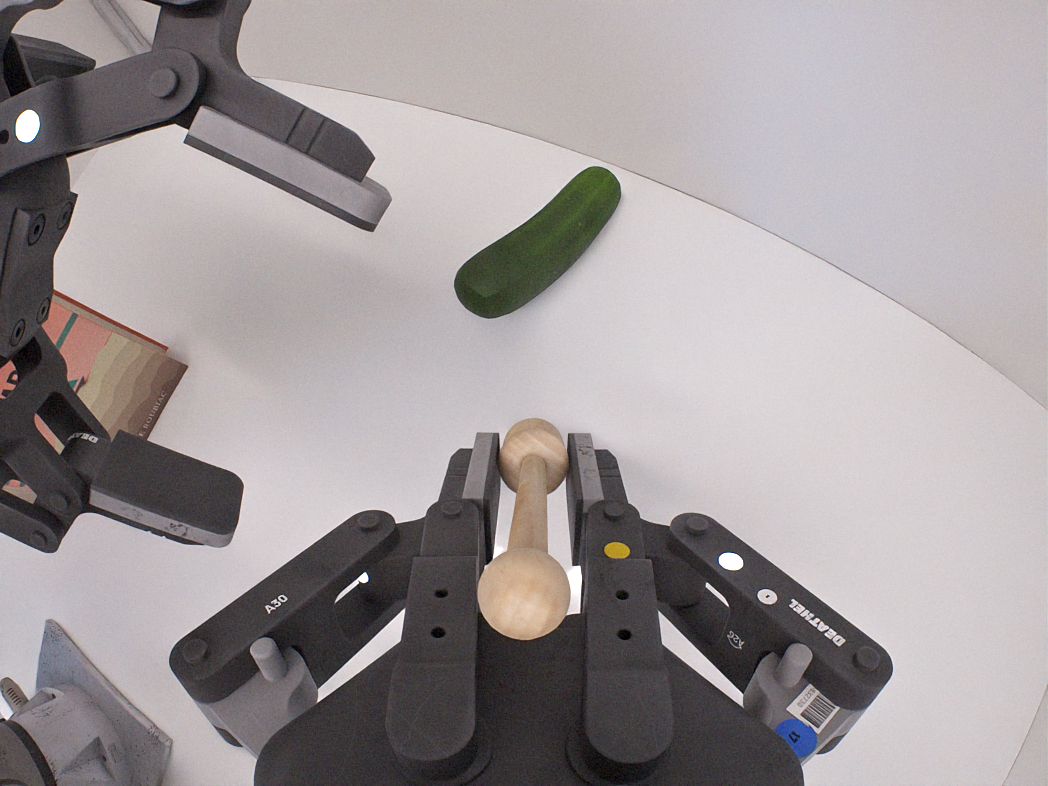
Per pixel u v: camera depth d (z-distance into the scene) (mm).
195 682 63
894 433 320
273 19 329
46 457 75
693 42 232
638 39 248
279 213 382
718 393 333
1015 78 128
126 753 270
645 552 105
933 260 277
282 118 68
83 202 410
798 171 285
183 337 361
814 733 61
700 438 327
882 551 301
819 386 331
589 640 72
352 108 405
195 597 314
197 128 61
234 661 69
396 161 386
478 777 55
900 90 184
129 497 88
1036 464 303
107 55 367
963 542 296
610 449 328
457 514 109
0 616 307
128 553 322
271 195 387
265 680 73
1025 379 306
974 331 307
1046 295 222
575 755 58
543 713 65
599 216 329
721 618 102
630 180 373
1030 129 143
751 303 346
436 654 69
